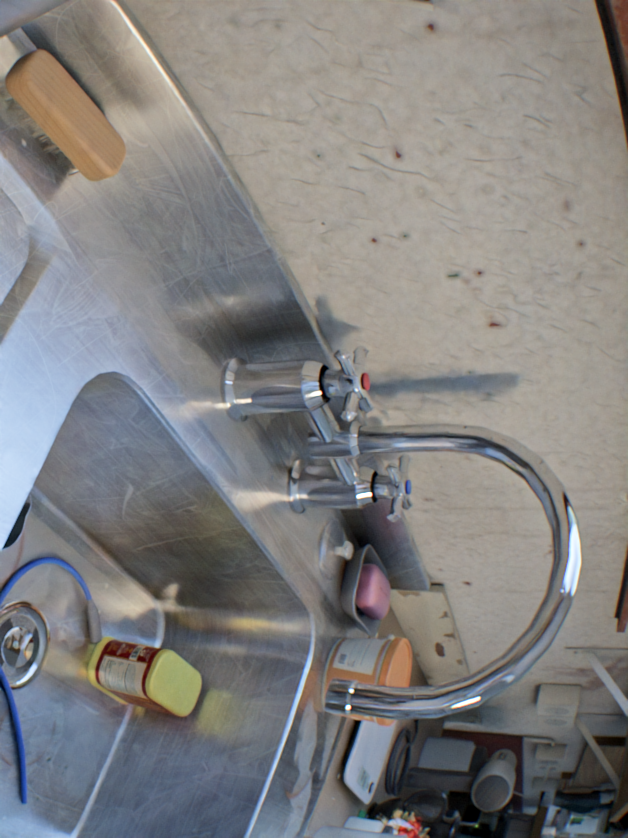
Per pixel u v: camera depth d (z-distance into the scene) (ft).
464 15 0.944
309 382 1.695
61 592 2.295
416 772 3.435
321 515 2.338
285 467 2.126
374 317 1.700
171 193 1.590
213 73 1.316
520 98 1.018
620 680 2.755
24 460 1.326
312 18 1.108
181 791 2.229
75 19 1.272
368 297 1.654
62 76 1.269
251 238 1.603
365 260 1.561
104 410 1.711
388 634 2.969
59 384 1.400
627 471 1.641
